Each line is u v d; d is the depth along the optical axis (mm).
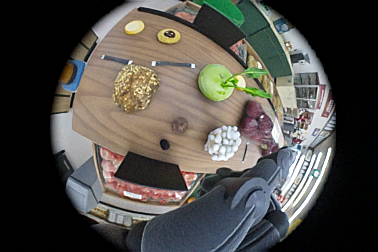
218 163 303
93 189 367
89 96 109
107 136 153
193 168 267
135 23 89
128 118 170
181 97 207
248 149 366
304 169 3782
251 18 528
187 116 223
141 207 1237
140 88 140
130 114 170
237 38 146
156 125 200
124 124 169
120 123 164
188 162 255
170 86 191
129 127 175
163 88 186
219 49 208
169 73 182
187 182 386
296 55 681
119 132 166
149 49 144
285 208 3017
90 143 703
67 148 437
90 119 123
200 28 154
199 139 250
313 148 3432
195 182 464
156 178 148
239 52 413
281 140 683
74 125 95
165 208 1473
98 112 132
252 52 463
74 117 92
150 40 136
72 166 489
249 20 593
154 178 145
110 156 221
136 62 143
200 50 190
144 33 120
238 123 297
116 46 103
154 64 159
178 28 147
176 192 388
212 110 245
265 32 652
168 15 109
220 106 252
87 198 235
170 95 196
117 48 107
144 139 195
